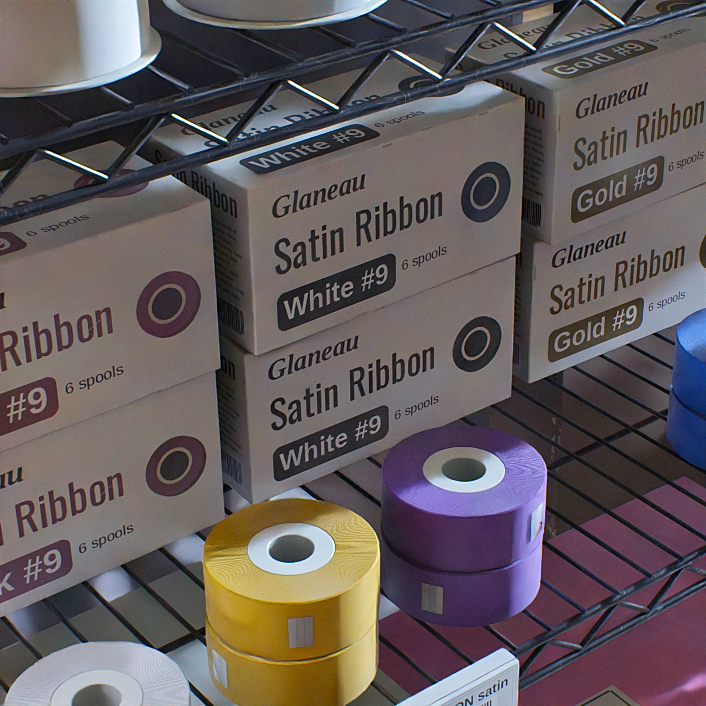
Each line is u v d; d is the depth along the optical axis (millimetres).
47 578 939
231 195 925
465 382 1087
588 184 1077
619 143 1081
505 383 1111
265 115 999
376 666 884
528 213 1084
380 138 966
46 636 1128
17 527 912
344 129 979
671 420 1059
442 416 1087
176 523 982
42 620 1496
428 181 993
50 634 1130
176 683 828
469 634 1240
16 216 606
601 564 1310
